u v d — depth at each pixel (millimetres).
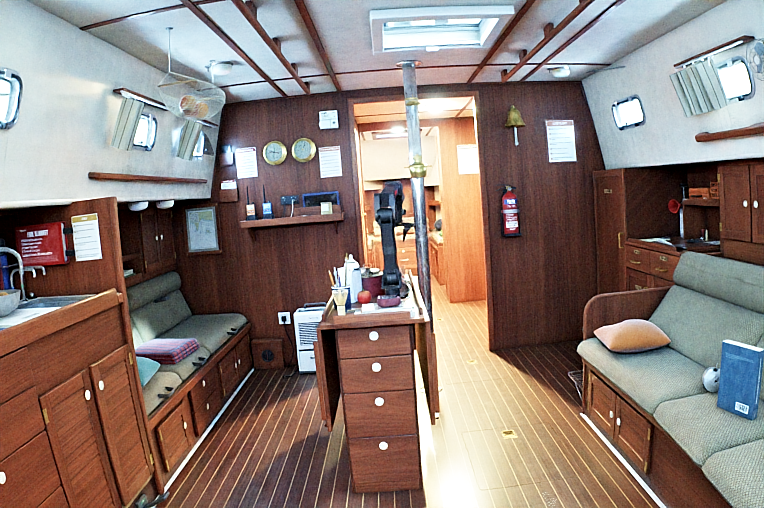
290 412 3123
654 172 3414
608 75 3416
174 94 2945
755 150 2081
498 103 3931
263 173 3953
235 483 2258
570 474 2132
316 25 2298
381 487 2158
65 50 1741
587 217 4018
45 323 1459
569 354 3792
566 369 3483
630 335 2312
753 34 1823
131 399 2005
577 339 4103
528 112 3940
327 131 3933
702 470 1353
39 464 1297
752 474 1169
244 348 3830
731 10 1909
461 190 5880
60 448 1430
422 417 2941
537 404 2957
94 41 1942
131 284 3208
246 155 3937
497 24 2326
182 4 1798
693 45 2311
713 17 2060
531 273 4049
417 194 3220
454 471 2292
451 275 5962
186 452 2529
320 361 2073
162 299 3512
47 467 1335
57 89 1749
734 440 1395
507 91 3924
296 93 3828
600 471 2113
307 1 1976
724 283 2143
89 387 1683
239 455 2551
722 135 2240
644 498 1835
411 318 2038
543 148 3966
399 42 2715
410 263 8117
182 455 2470
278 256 4010
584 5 1941
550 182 3990
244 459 2506
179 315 3770
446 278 6365
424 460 2425
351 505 2060
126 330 2044
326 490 2192
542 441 2488
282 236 3997
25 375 1315
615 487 1961
